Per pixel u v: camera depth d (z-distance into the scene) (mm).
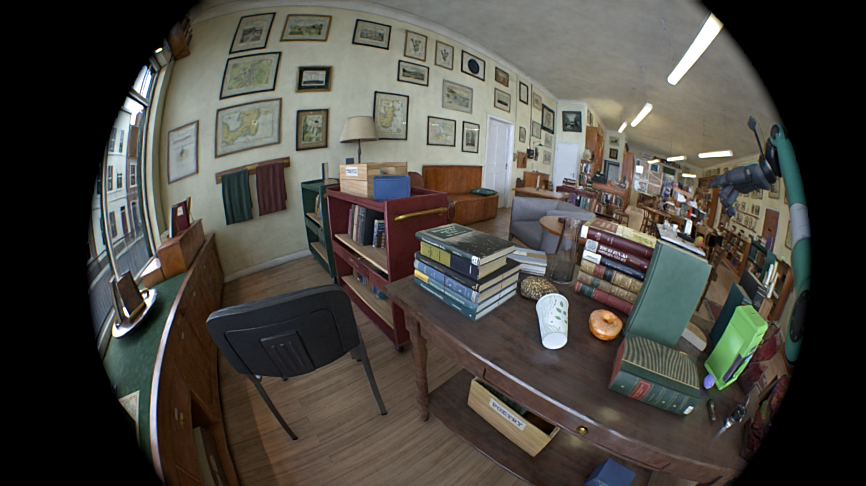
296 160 2150
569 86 4445
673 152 6812
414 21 2198
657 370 288
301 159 2190
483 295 529
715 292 1940
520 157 5196
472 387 830
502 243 572
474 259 496
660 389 252
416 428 925
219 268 1709
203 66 683
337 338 651
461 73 3248
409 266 1154
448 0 1686
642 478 382
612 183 5413
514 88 4336
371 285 1658
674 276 343
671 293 354
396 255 1075
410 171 3124
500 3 1658
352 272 1869
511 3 1613
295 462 610
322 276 2203
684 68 752
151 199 749
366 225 1456
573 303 606
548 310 478
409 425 937
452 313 564
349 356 1315
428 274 623
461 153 3952
